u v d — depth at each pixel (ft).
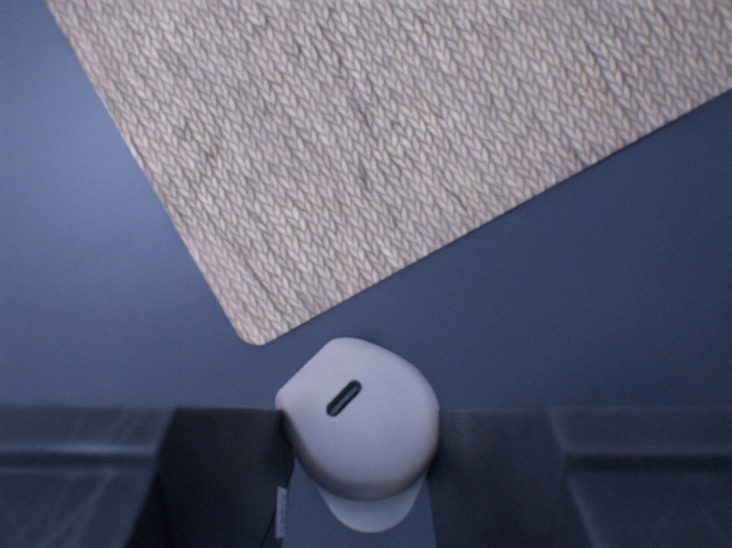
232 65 0.895
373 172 0.892
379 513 0.419
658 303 0.883
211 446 0.195
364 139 0.888
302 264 0.920
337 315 0.935
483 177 0.877
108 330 0.978
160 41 0.902
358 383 0.376
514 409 0.187
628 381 0.901
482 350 0.918
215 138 0.911
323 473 0.348
